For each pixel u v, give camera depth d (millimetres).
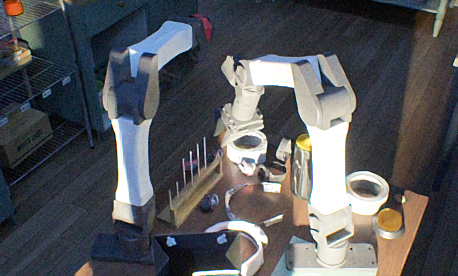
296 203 1310
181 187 1360
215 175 1378
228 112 1300
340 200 1064
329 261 1126
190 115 3206
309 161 1241
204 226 1252
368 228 1241
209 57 3779
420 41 3941
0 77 2551
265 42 3954
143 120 1003
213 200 1285
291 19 4267
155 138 3027
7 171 2810
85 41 2577
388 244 1202
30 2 2631
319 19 4262
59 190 2688
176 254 796
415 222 1255
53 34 2676
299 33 4066
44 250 2375
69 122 3161
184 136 3039
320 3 4513
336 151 1008
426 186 2684
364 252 1166
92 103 2826
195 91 3421
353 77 3539
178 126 3117
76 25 2547
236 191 1336
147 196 1100
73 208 2585
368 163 2832
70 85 2839
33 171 2808
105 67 3361
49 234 2452
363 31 4082
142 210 1092
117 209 1110
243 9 4432
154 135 3049
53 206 2597
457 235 2421
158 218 1261
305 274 1134
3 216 2373
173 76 1287
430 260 2308
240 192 1343
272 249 1194
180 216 1262
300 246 1181
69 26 2578
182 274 827
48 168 2826
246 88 1218
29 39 2803
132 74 1017
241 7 4464
